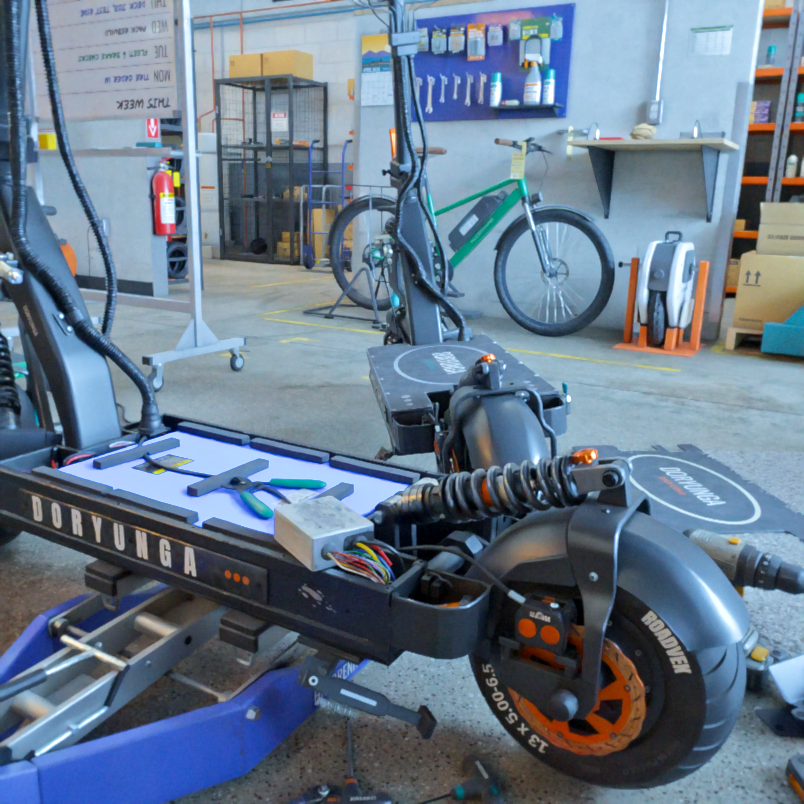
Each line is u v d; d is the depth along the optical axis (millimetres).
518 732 941
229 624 959
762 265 3725
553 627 828
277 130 7748
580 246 4430
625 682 824
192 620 1008
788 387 3124
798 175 6007
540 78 4243
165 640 965
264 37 8328
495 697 948
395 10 2108
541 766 991
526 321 4204
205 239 8693
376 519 1016
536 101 4267
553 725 881
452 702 1113
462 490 955
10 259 1253
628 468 878
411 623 836
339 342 3846
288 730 978
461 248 4311
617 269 4350
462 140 4661
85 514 1093
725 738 843
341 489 1133
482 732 1052
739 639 809
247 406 2641
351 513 940
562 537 869
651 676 850
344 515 933
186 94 2704
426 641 834
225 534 990
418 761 995
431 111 4701
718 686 814
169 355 2809
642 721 866
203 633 1021
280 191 8639
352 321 4506
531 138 3976
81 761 807
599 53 4163
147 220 5228
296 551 908
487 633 905
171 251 5540
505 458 1356
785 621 1317
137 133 5110
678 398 2901
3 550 1545
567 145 4256
